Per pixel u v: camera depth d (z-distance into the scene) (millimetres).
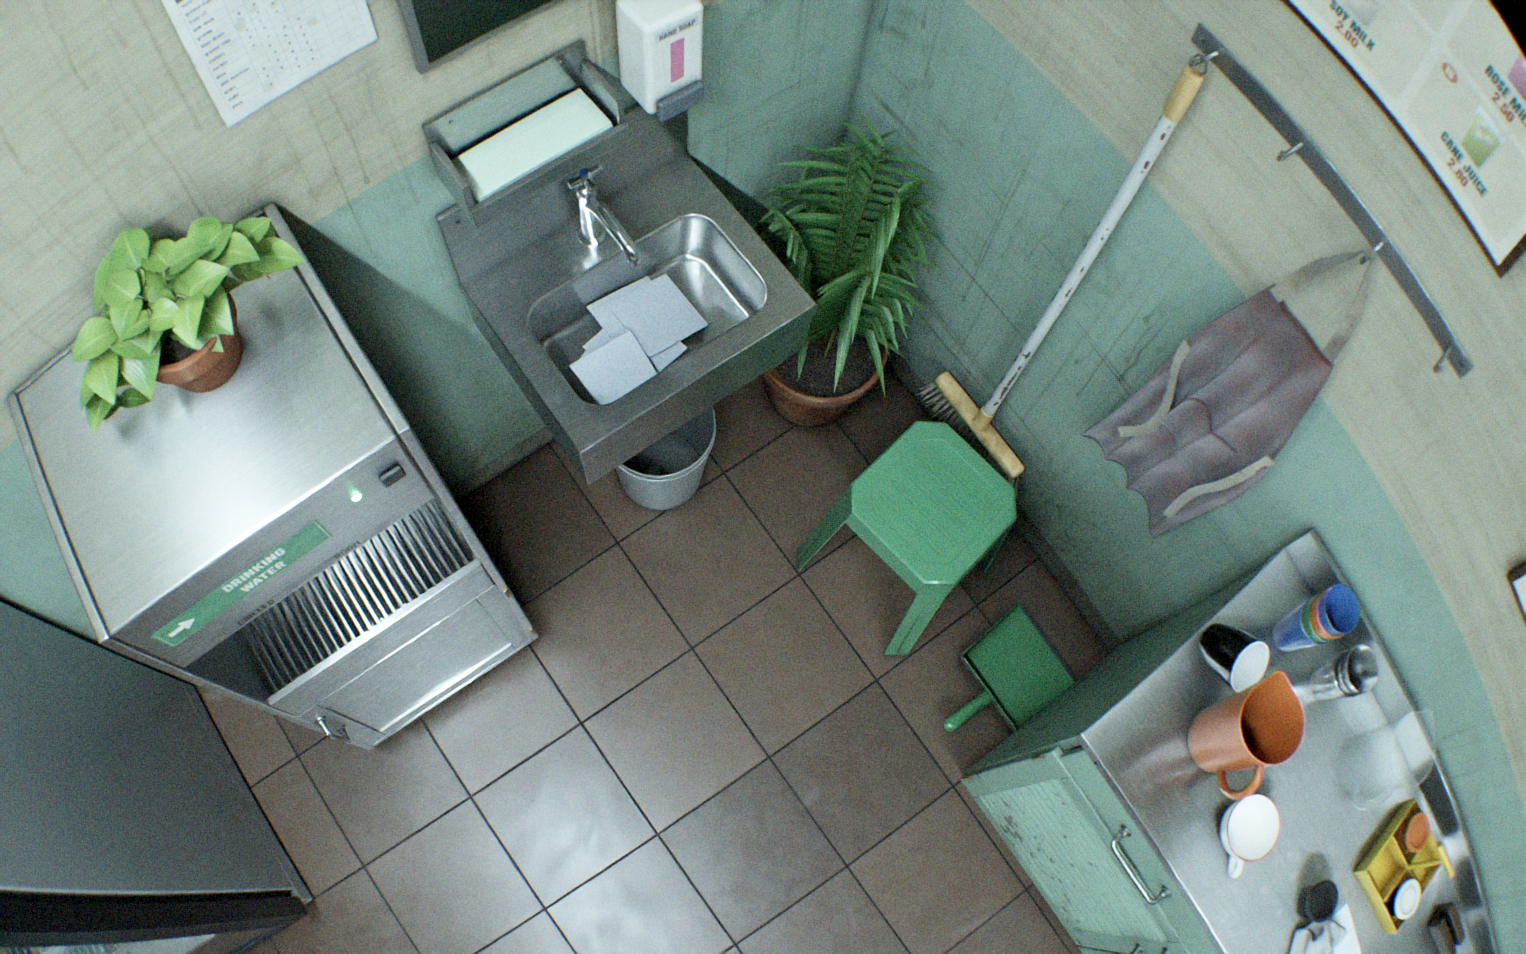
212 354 1143
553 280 1761
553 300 1778
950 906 2287
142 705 1999
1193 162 1306
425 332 1844
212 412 1227
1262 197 1218
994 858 2315
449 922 2289
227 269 1094
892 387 2634
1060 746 1686
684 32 1391
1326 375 1238
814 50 1784
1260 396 1383
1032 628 2460
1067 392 1983
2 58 798
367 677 1882
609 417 1691
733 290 1888
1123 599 2233
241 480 1202
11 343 1176
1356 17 817
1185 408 1596
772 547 2523
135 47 940
